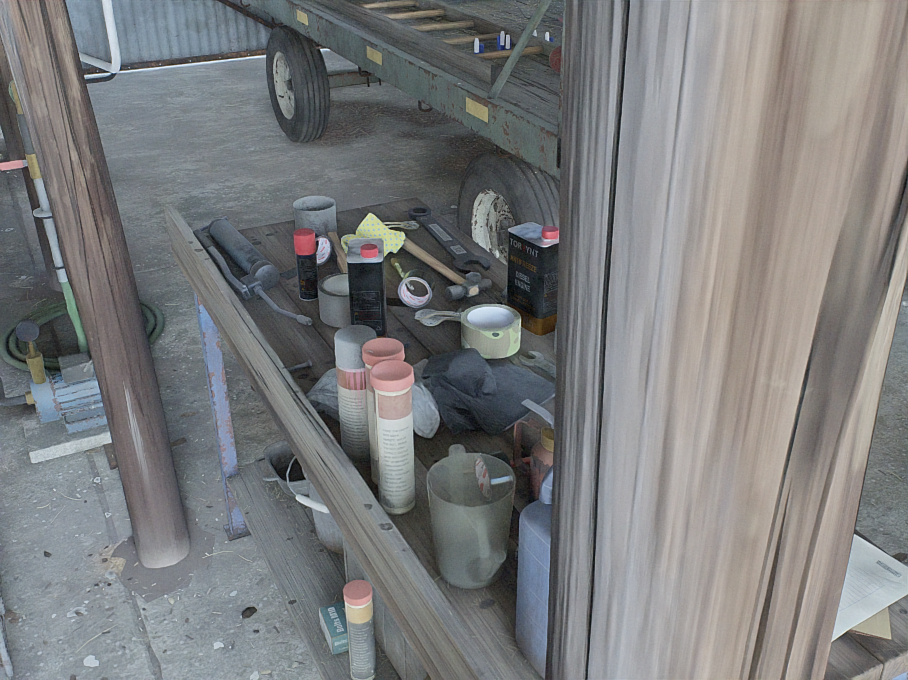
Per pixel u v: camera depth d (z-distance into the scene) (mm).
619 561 353
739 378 303
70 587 2516
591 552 364
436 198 4944
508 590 1288
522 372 1734
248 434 3116
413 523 1408
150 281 4113
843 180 270
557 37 4025
